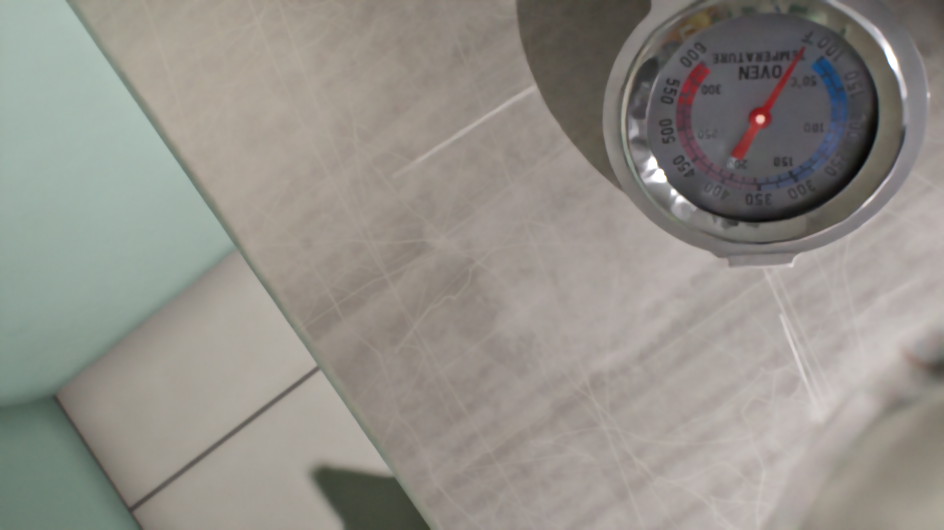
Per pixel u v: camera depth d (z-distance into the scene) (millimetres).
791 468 242
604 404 251
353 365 264
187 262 1116
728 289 244
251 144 268
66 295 976
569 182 251
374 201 261
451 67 256
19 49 590
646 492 249
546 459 254
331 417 1167
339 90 262
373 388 263
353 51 261
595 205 250
